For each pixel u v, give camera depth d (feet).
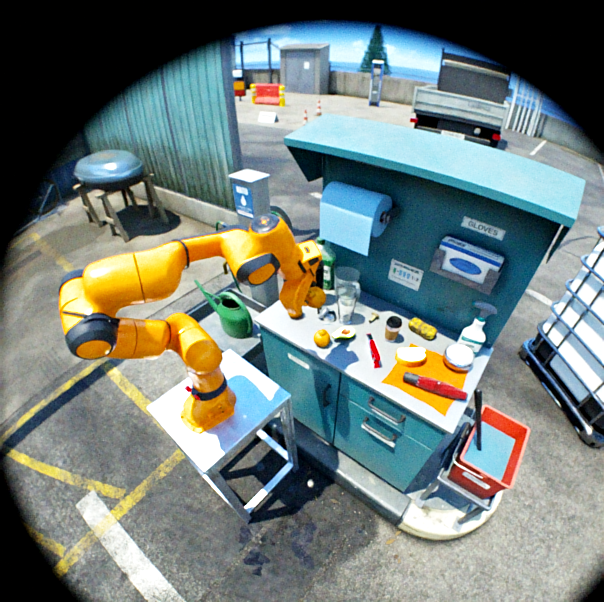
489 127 19.202
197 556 4.917
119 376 7.321
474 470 3.873
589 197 19.892
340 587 4.737
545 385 7.622
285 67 48.395
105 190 10.624
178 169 11.692
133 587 4.477
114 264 1.821
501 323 3.828
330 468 5.621
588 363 6.331
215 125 9.145
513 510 5.607
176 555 4.896
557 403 7.281
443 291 4.062
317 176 3.988
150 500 5.473
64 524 4.978
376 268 4.488
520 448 4.051
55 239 12.192
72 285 1.921
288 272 2.594
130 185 10.673
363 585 4.766
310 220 13.318
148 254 1.955
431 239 3.708
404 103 45.226
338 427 5.039
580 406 6.625
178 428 3.592
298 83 49.463
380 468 5.055
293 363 4.589
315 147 3.069
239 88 41.020
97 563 4.635
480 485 4.023
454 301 4.055
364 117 33.147
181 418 3.655
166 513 5.345
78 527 4.989
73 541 4.806
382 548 5.159
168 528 5.176
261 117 29.151
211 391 3.415
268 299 6.504
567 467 6.195
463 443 4.730
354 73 45.969
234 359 4.339
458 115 19.459
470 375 3.851
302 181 16.692
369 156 2.811
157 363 7.668
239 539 5.153
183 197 12.586
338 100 44.293
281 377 5.160
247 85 58.214
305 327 4.310
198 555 4.929
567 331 6.773
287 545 5.129
